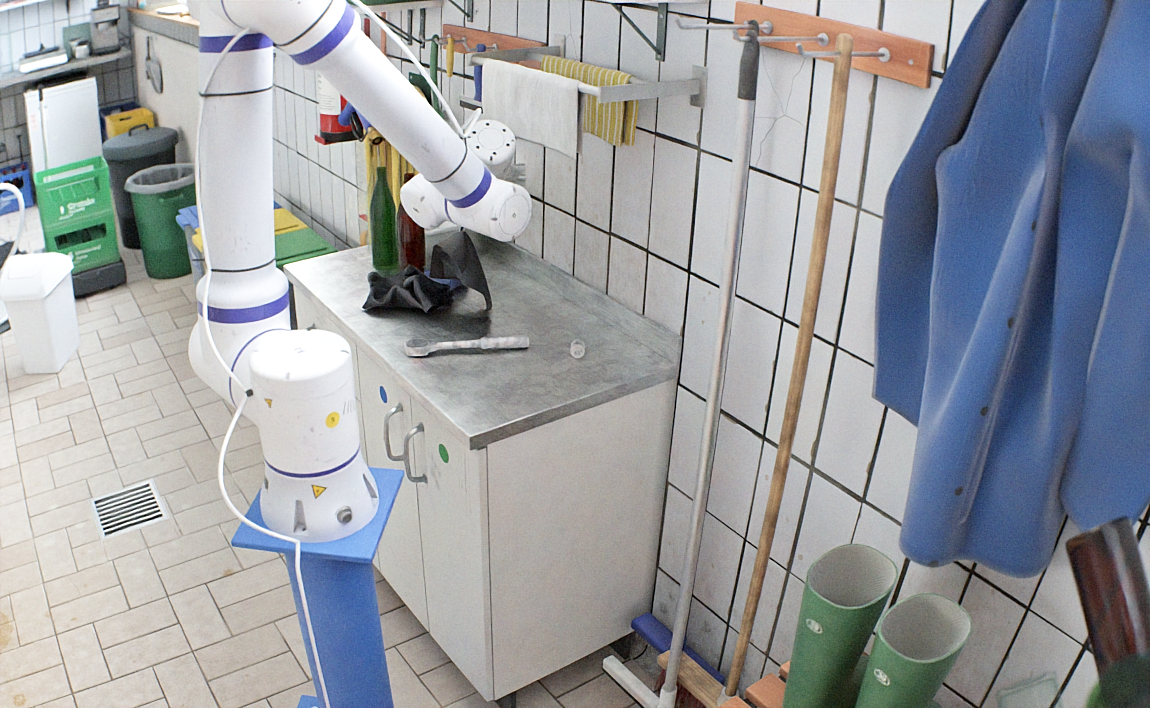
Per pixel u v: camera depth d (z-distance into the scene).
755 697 1.484
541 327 1.966
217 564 2.478
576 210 1.998
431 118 1.336
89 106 5.382
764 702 1.471
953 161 1.072
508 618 1.870
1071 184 0.933
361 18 2.641
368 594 1.502
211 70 1.178
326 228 3.356
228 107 1.203
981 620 1.350
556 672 2.199
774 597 1.790
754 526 1.787
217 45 1.158
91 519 2.607
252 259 1.326
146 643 2.167
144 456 2.934
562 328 1.965
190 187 4.170
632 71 1.707
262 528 1.281
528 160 2.095
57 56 5.211
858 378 1.462
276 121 3.566
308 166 3.362
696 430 1.861
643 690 1.945
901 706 1.123
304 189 3.458
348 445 1.341
